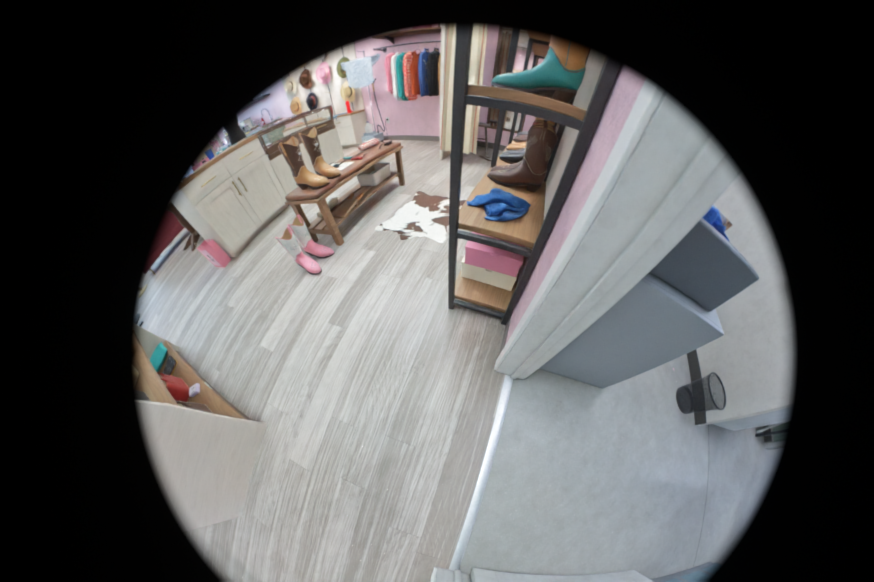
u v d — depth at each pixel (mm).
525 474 845
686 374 1125
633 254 271
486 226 664
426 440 878
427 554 673
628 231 249
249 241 1358
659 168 147
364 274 1217
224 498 503
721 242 233
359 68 1228
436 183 1783
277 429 810
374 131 2270
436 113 2106
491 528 741
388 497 764
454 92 265
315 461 783
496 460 865
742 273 245
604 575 602
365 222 1448
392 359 1012
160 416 267
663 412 996
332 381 941
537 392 1001
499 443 895
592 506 784
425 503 769
